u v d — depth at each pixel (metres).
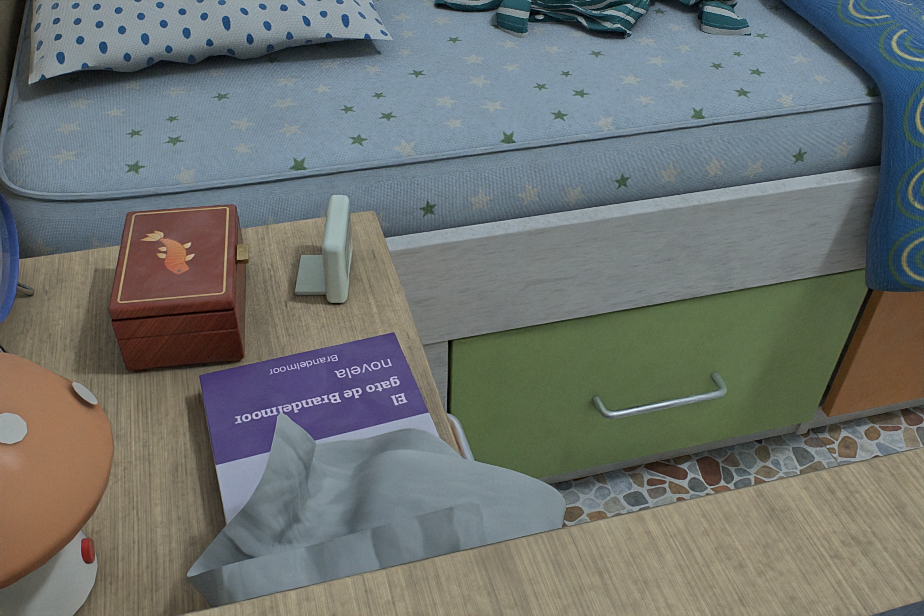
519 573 0.305
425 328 0.924
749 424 1.210
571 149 0.865
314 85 0.907
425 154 0.832
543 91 0.908
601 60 0.958
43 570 0.457
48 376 0.435
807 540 0.317
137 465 0.560
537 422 1.083
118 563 0.508
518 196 0.870
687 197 0.920
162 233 0.640
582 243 0.906
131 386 0.611
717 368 1.109
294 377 0.590
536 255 0.900
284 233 0.744
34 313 0.664
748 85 0.927
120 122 0.845
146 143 0.818
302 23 0.916
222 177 0.796
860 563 0.311
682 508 0.327
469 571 0.305
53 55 0.858
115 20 0.878
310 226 0.753
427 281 0.883
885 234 0.951
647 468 1.247
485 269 0.893
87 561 0.486
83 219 0.777
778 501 0.330
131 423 0.586
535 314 0.955
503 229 0.872
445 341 0.952
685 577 0.305
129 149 0.809
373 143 0.831
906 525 0.323
